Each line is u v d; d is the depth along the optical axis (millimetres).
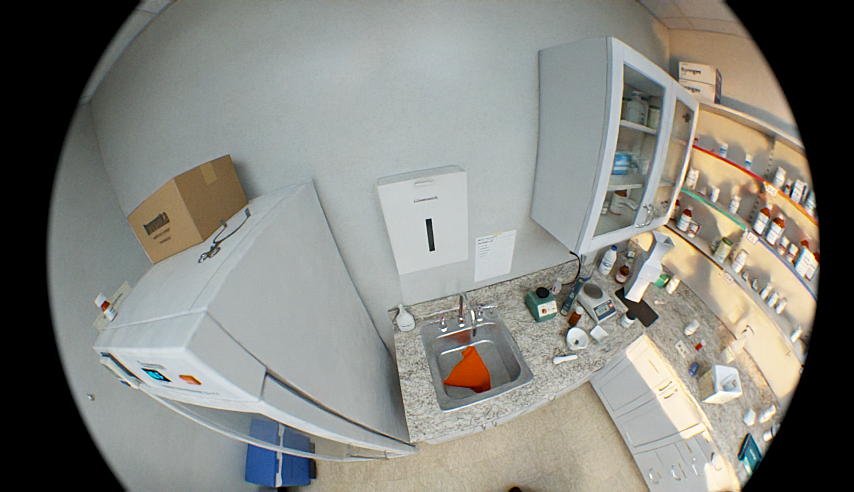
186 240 321
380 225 797
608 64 303
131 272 382
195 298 177
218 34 227
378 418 664
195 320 146
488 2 383
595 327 882
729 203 443
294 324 364
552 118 596
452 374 982
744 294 372
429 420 696
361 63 460
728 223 472
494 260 1044
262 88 408
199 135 396
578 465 861
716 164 469
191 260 273
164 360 114
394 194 629
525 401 704
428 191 649
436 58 494
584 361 779
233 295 218
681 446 365
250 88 392
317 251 572
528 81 575
